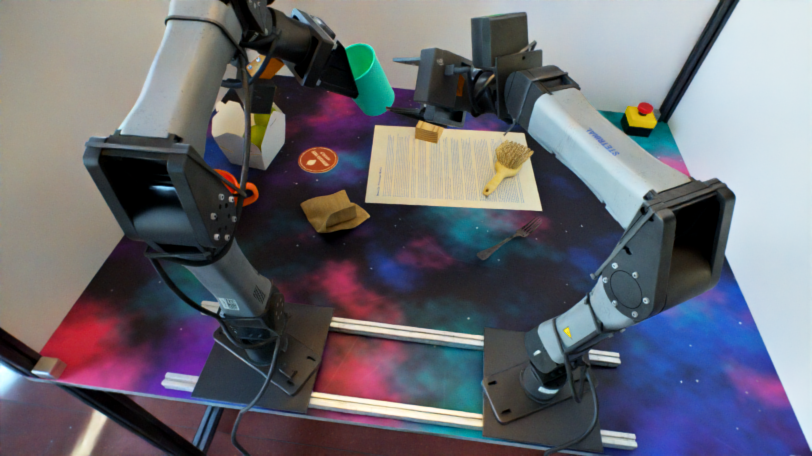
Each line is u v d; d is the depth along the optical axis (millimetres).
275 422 1536
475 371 757
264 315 625
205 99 412
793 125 814
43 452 1435
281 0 1160
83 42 750
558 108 456
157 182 406
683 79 1172
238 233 926
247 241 914
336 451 1487
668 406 735
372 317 814
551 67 507
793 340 758
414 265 897
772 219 838
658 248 357
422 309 831
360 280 866
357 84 669
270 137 1022
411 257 910
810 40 797
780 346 784
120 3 822
